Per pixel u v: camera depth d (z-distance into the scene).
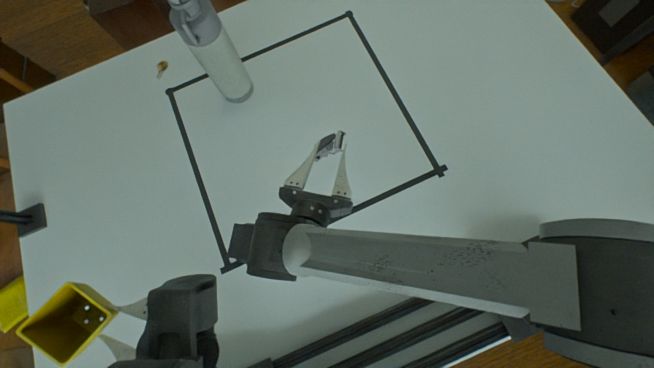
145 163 0.674
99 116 0.719
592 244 0.173
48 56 1.933
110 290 0.604
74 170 0.686
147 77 0.737
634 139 0.586
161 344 0.304
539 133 0.607
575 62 0.641
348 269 0.257
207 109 0.696
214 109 0.694
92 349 0.577
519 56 0.657
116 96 0.730
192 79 0.722
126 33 1.269
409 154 0.621
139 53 0.759
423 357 0.517
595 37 1.569
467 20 0.694
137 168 0.672
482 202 0.582
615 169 0.575
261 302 0.571
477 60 0.664
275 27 0.740
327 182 0.622
